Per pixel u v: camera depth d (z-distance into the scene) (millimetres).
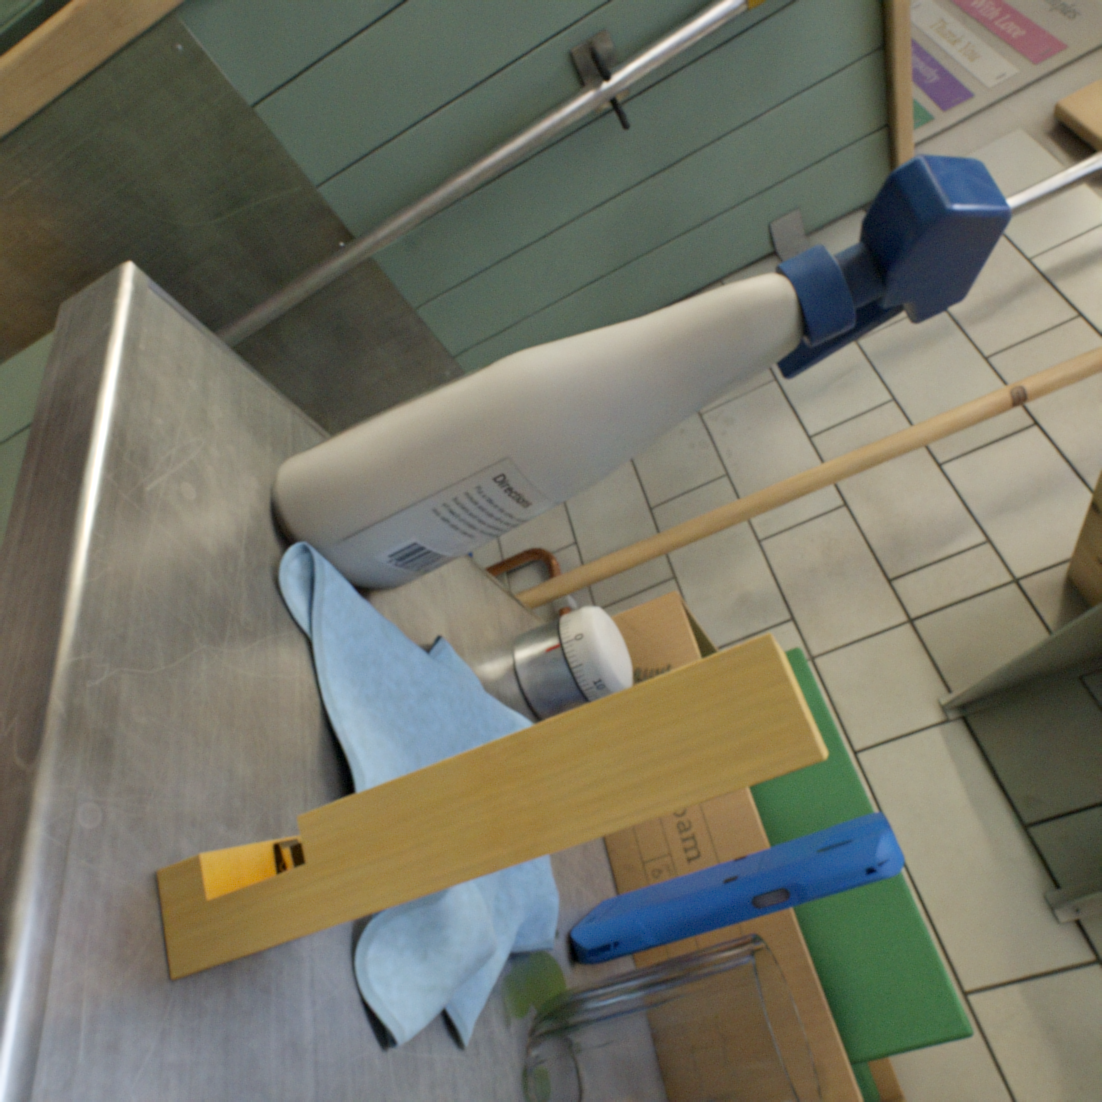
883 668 713
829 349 323
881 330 879
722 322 268
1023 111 943
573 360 271
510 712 371
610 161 849
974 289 852
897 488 786
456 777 160
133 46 664
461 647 406
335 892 164
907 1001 390
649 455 940
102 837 173
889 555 758
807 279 270
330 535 289
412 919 243
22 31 676
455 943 251
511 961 317
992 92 970
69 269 813
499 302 973
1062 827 602
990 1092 551
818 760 136
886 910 412
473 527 307
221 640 237
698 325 269
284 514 287
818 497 819
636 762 147
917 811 649
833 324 276
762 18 760
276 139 752
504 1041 288
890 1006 392
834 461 735
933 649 702
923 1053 576
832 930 419
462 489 284
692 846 461
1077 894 577
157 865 183
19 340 867
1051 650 596
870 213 261
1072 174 773
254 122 735
